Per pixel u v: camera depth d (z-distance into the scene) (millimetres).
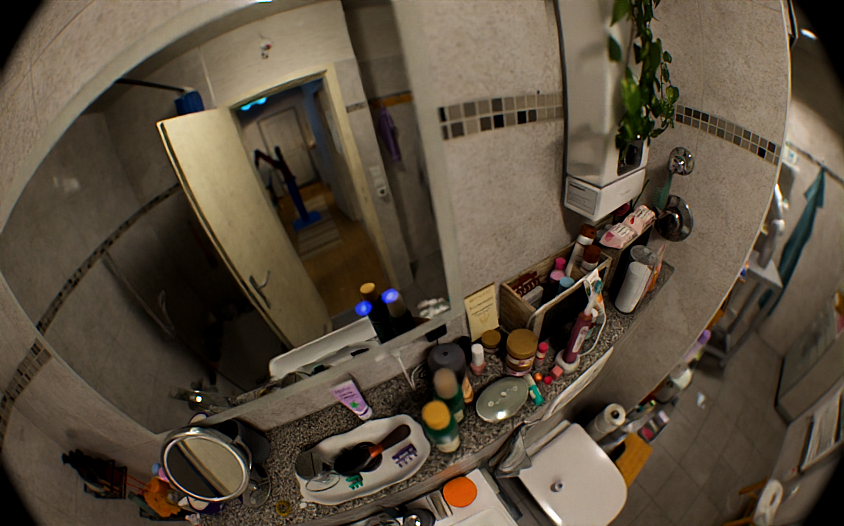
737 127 250
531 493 786
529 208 475
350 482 376
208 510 273
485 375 516
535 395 440
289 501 345
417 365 568
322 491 362
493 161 386
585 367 469
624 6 146
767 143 183
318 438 456
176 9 102
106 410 242
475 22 253
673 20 241
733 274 388
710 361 1189
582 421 1311
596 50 256
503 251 503
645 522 644
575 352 444
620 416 887
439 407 309
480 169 384
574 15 243
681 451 861
